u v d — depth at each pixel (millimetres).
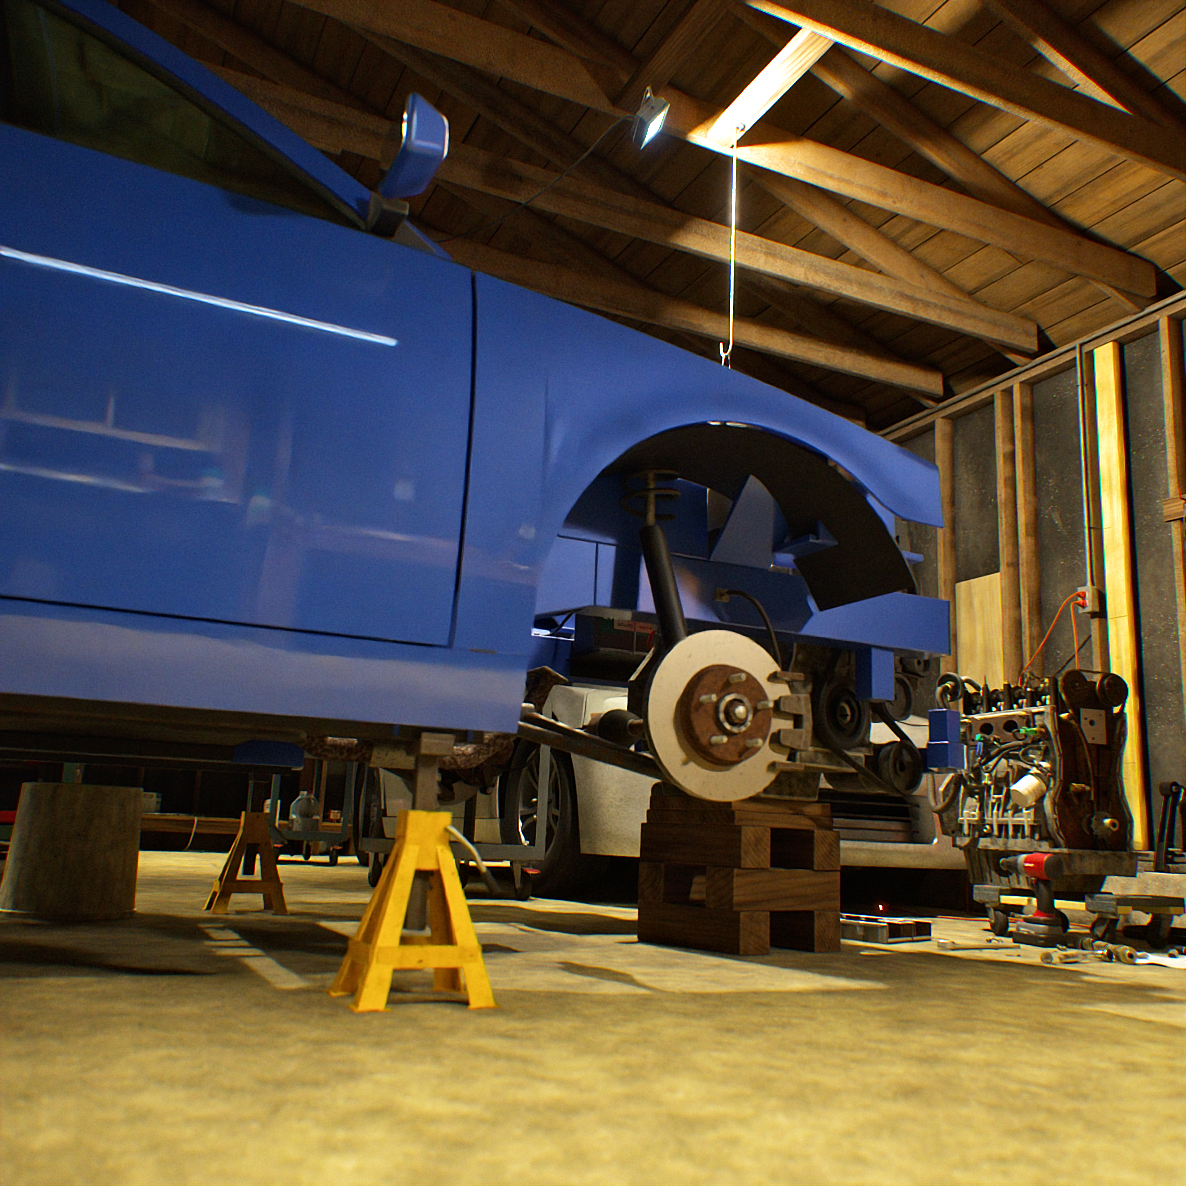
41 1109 891
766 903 2385
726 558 2136
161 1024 1271
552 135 4989
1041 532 5115
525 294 1721
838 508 1998
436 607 1552
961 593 5512
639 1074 1108
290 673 1470
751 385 1863
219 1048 1150
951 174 4324
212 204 1535
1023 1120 995
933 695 5617
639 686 2693
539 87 3445
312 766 8668
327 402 1518
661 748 1761
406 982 1690
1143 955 2691
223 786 8571
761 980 1904
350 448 1522
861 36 3187
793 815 2488
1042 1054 1328
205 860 6277
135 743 2493
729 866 2371
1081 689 3083
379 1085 1015
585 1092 1021
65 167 1458
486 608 1582
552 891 4009
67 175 1453
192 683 1422
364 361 1553
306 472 1492
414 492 1554
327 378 1524
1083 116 3560
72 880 2498
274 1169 759
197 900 3200
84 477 1373
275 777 6213
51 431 1363
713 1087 1065
